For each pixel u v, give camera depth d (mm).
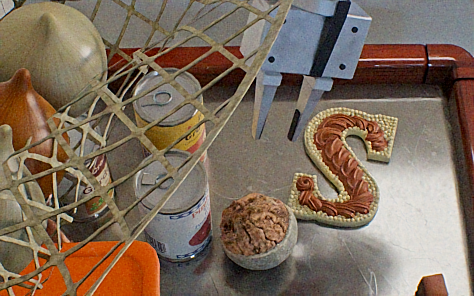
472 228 969
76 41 512
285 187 1025
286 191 1022
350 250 981
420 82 1097
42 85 505
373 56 1072
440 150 1047
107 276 849
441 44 1082
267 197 939
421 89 1094
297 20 811
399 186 1022
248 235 918
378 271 967
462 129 1018
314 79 860
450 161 1038
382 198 1015
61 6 527
